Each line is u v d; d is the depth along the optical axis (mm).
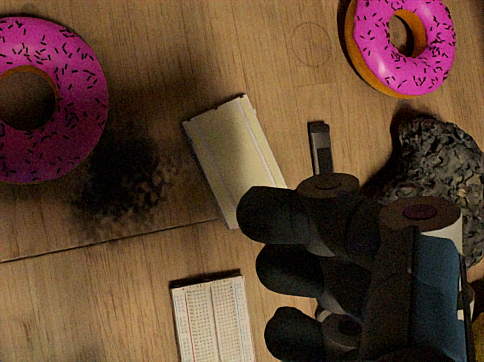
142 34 400
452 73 508
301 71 447
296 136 442
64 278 371
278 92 438
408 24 479
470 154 440
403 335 124
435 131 438
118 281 384
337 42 462
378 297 144
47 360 363
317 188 212
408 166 453
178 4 411
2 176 333
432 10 460
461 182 449
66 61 345
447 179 444
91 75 352
